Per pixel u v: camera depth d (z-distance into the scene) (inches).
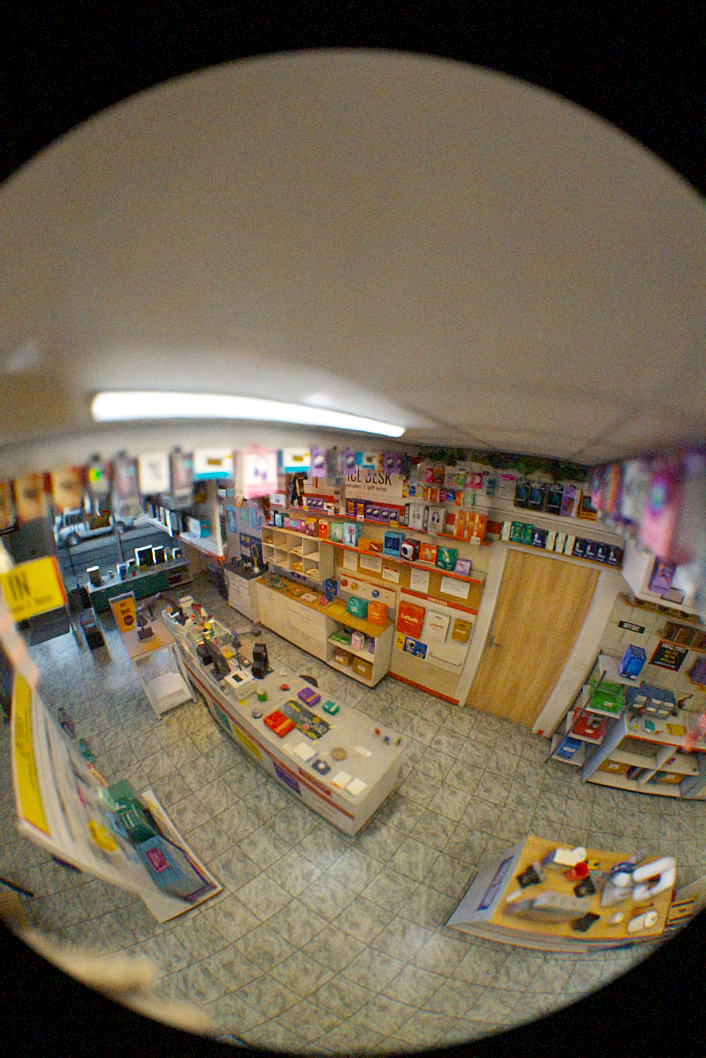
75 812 22.36
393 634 135.29
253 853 53.67
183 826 56.88
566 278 4.11
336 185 2.62
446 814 68.47
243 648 106.64
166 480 35.40
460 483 94.32
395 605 130.62
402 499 115.80
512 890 22.69
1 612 12.83
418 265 5.71
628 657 59.83
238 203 2.85
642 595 47.22
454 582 109.18
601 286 3.62
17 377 6.42
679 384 5.73
